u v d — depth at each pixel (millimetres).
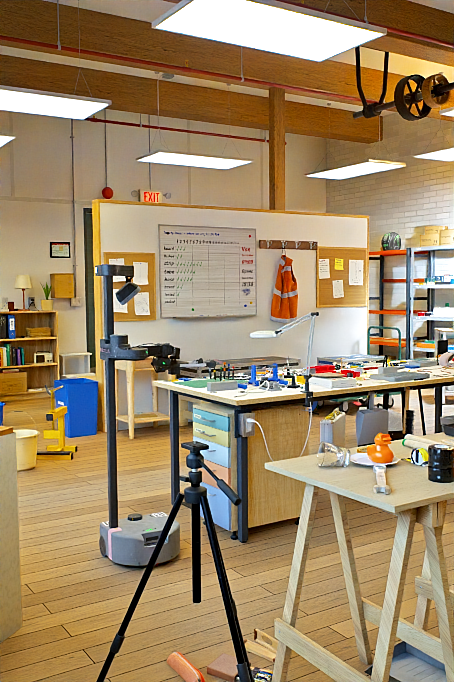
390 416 6032
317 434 6380
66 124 8996
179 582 3184
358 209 10659
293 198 10932
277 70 7266
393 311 9583
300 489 3903
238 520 3674
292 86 7180
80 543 3687
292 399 3781
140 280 6668
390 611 1943
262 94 8963
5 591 2667
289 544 3644
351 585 2423
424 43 6181
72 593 3078
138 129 9516
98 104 5719
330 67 7624
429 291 9547
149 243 6711
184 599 3009
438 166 9349
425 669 2428
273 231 7453
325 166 11224
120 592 3084
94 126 9192
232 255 7190
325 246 7811
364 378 4202
